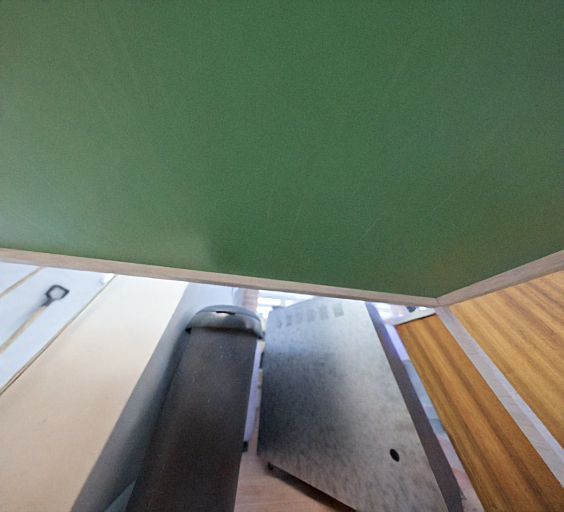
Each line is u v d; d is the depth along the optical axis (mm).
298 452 718
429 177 215
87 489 321
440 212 260
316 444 688
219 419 436
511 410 356
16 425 342
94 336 474
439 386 786
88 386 402
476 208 251
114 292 573
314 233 309
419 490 465
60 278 1225
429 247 330
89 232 331
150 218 293
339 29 126
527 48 129
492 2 114
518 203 242
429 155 194
